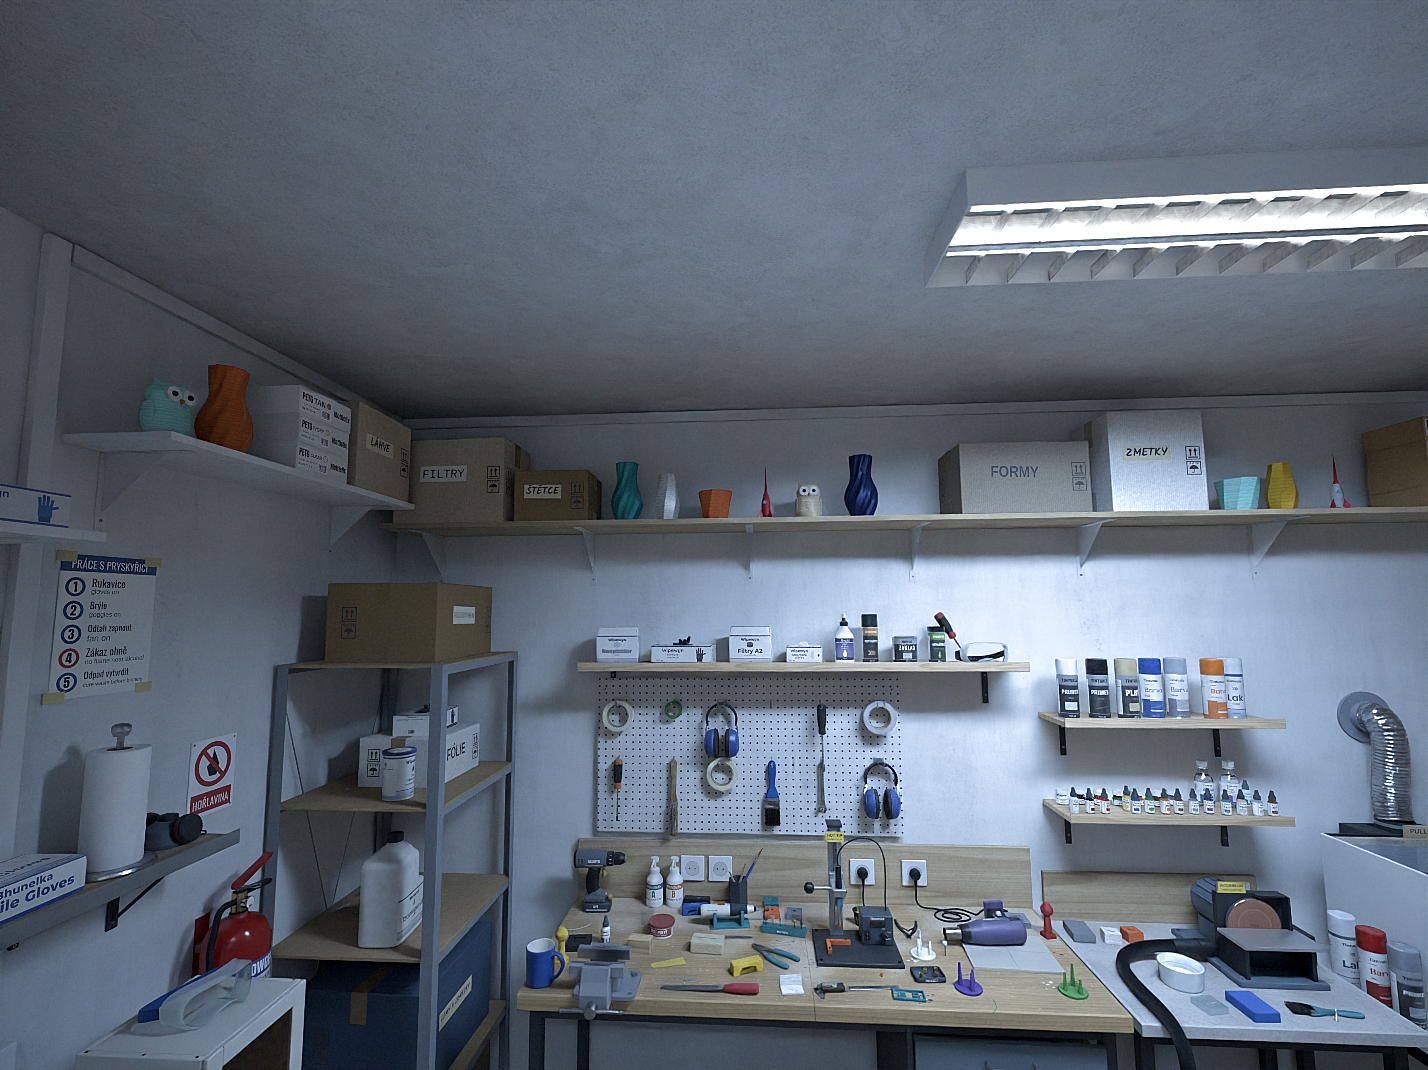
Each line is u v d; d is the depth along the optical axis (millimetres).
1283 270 1351
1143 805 2176
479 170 1124
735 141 1058
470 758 2252
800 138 1052
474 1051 2029
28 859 1180
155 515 1519
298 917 1970
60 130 1024
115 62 898
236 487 1757
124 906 1432
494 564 2499
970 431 2419
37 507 1100
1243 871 2204
